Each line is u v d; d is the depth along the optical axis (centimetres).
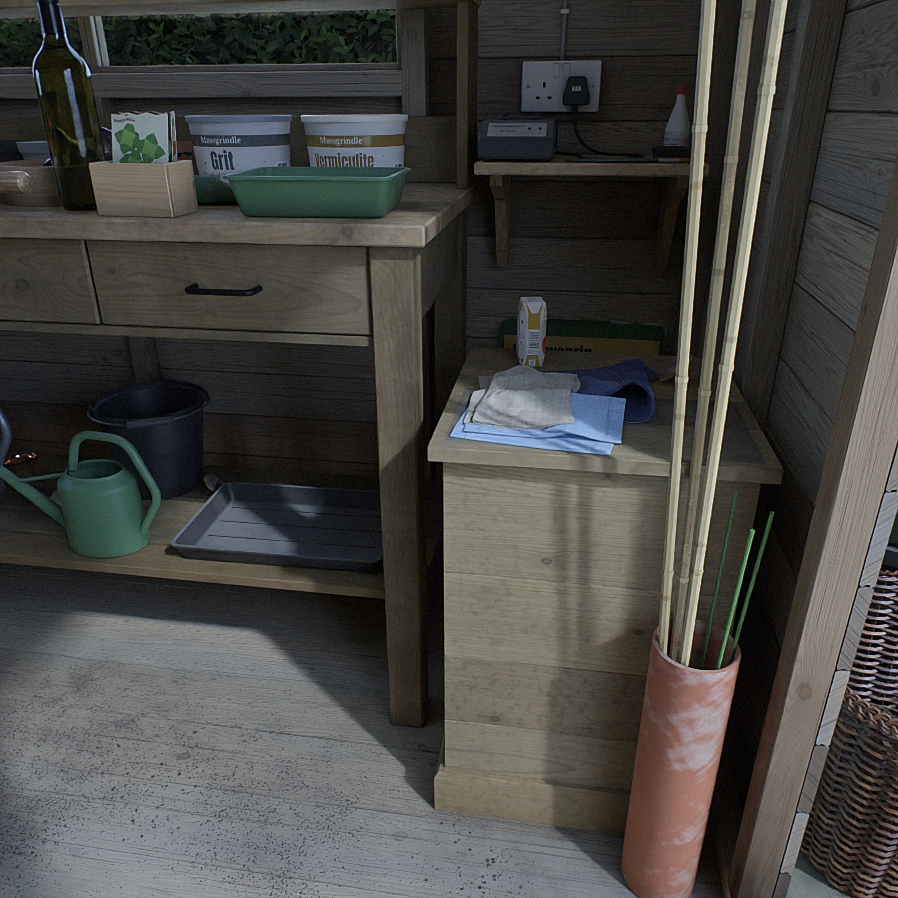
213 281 105.9
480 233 156.1
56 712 138.5
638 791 100.0
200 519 147.3
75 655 152.8
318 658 151.7
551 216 152.4
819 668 82.4
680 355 76.4
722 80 133.8
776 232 104.0
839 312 88.0
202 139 120.4
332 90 144.8
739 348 136.6
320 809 119.2
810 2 92.5
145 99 155.6
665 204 140.4
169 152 104.5
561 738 110.4
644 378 107.1
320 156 119.1
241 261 104.0
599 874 109.0
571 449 90.0
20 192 106.7
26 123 155.5
